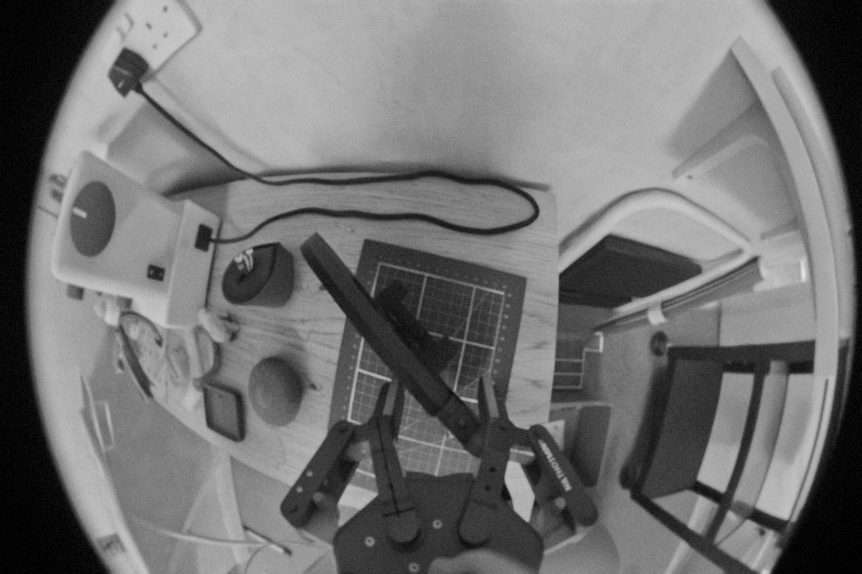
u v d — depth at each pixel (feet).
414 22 0.382
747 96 0.175
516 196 0.868
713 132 0.364
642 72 0.349
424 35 0.415
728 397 2.520
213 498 2.309
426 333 0.786
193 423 0.749
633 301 2.073
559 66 0.433
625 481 2.666
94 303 0.778
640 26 0.245
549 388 0.781
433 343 0.782
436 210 0.862
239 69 0.413
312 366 0.795
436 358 0.776
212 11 0.203
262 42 0.360
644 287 1.574
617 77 0.398
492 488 0.278
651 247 1.254
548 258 0.838
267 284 0.665
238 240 0.824
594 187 0.873
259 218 0.870
